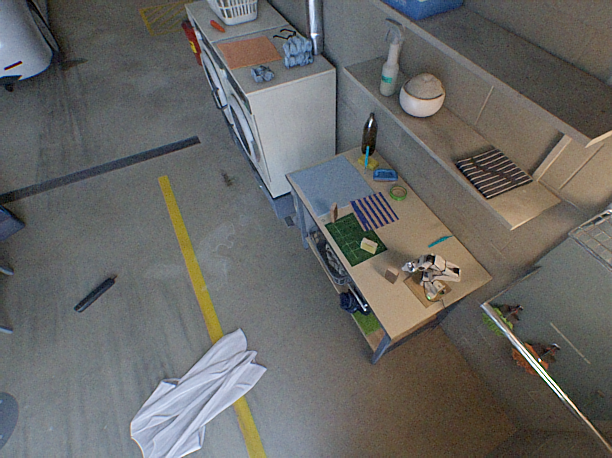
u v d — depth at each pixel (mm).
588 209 943
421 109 1158
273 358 2070
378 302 1388
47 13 4441
